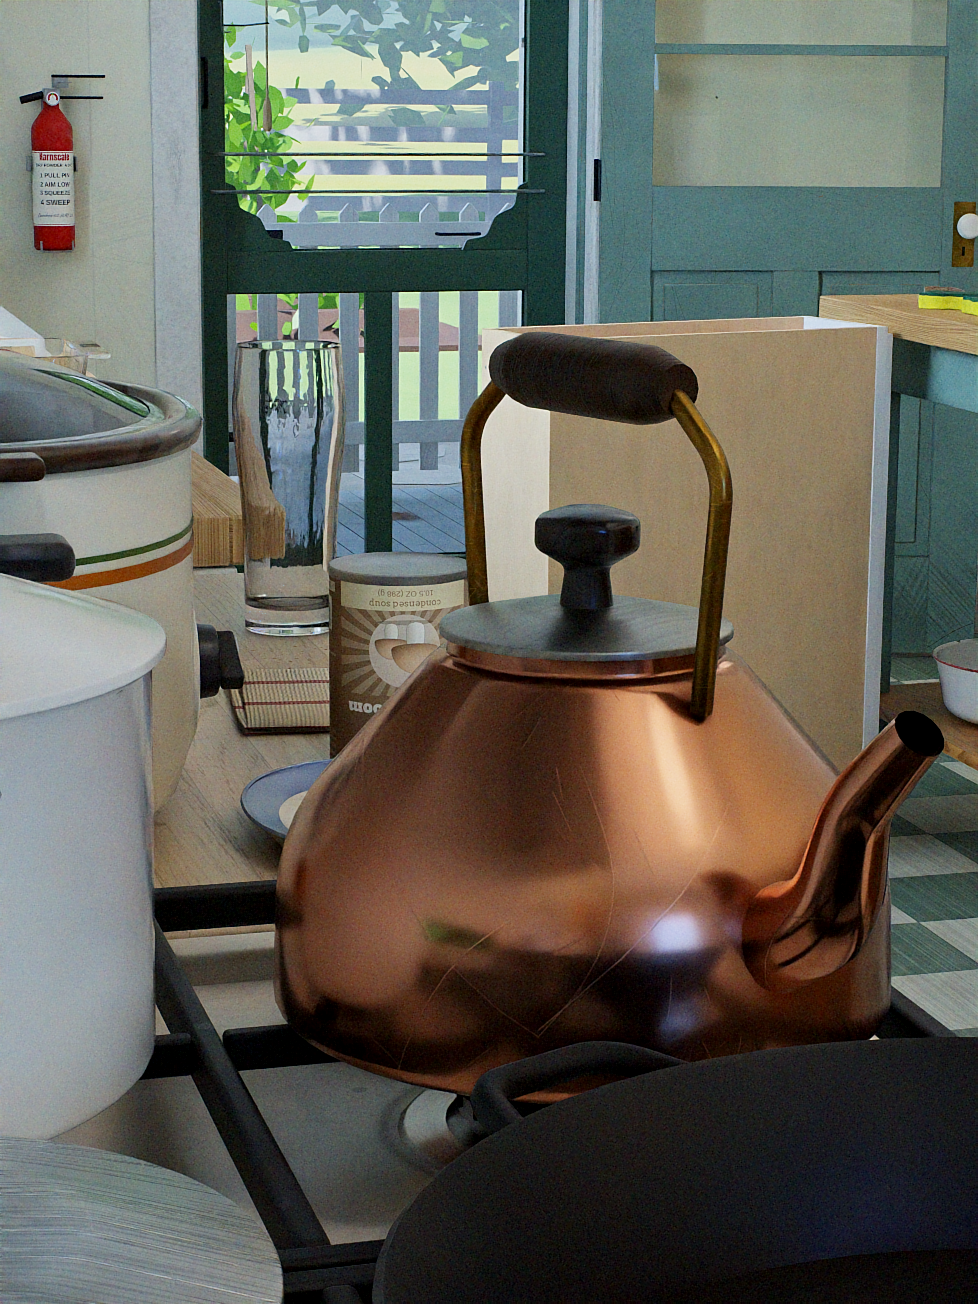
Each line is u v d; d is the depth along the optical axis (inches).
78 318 223.87
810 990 32.49
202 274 227.48
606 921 31.46
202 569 85.00
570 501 162.22
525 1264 25.03
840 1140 27.51
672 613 34.38
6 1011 29.72
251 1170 30.63
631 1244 26.19
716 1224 26.83
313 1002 33.37
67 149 217.91
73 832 30.17
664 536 165.74
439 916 31.86
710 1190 26.87
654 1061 27.39
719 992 31.76
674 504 165.66
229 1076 33.02
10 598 31.63
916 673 234.00
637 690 32.86
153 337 225.87
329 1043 33.14
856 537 172.42
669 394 32.57
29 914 29.76
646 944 31.48
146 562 45.21
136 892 31.73
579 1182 25.92
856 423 170.85
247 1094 32.47
